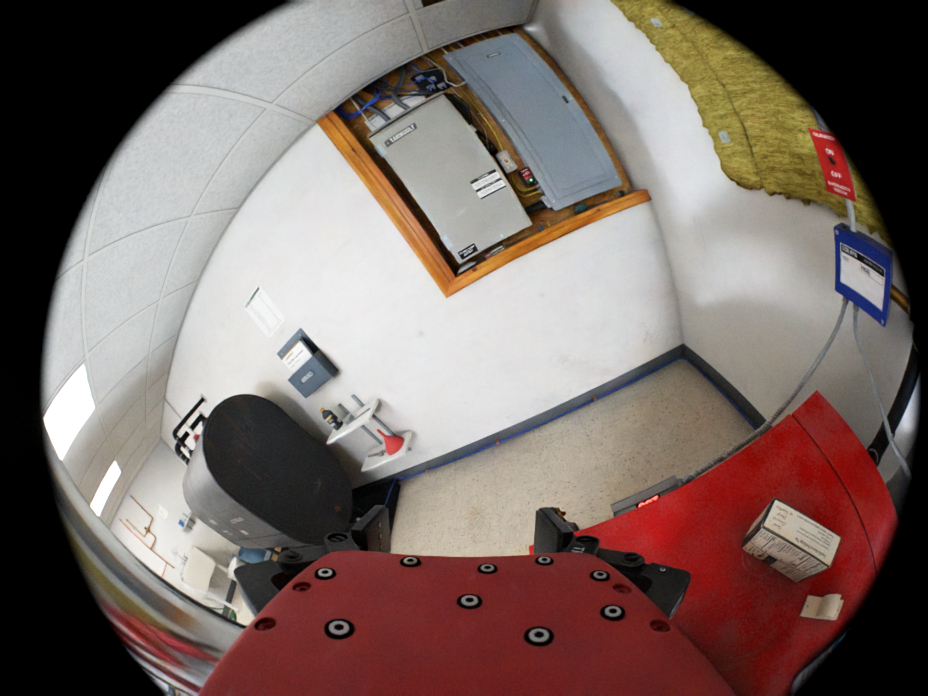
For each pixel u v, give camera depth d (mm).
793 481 164
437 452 1847
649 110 446
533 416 1662
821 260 211
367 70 437
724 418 980
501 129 813
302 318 1221
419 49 414
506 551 1176
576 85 612
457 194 914
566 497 1236
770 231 361
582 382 1519
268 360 1356
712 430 990
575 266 1123
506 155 866
